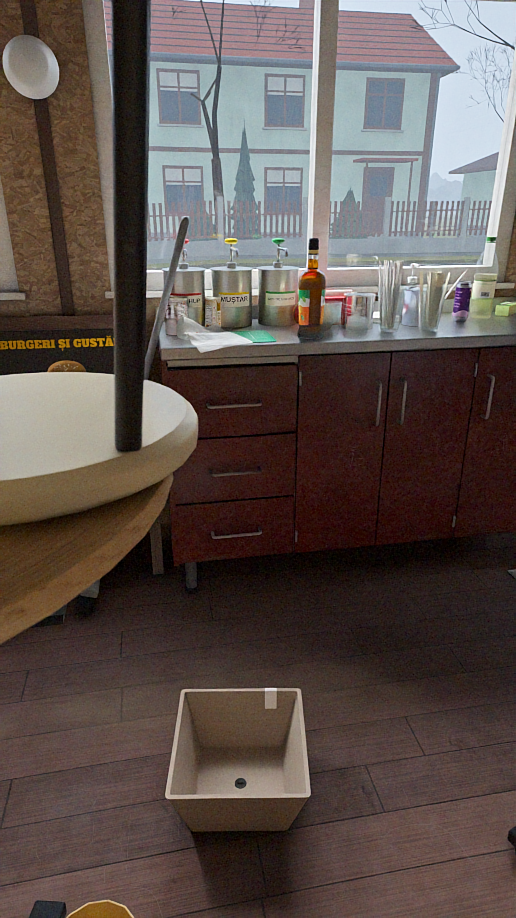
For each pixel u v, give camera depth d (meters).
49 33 1.788
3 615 0.356
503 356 1.961
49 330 2.048
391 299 1.890
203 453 1.892
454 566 2.308
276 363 2.041
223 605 2.075
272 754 1.504
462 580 2.222
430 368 1.928
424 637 1.926
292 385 1.861
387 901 1.204
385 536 2.146
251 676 1.763
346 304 1.961
